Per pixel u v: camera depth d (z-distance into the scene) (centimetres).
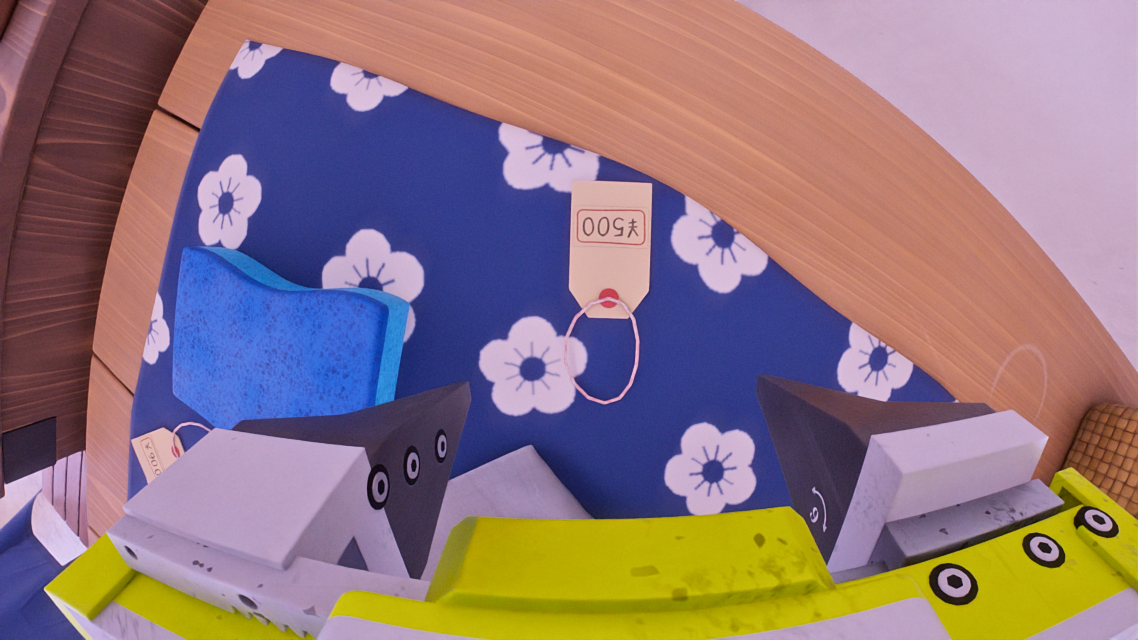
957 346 16.5
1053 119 20.1
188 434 17.2
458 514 16.9
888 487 5.8
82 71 13.2
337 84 15.8
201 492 5.3
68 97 13.1
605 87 15.9
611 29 15.6
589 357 16.6
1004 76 20.8
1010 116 23.4
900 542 5.2
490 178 16.1
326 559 5.3
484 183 16.1
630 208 16.0
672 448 16.9
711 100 15.8
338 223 16.3
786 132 15.9
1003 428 5.8
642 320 16.5
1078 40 14.0
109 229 19.6
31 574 45.8
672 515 17.2
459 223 16.3
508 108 16.0
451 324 16.5
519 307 16.5
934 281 16.3
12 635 35.2
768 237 16.3
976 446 5.6
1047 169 24.0
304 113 15.9
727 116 15.9
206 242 16.4
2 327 12.9
